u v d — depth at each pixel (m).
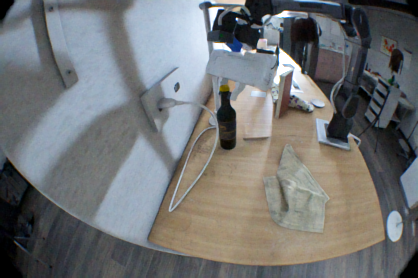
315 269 0.584
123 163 0.227
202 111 0.641
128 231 0.220
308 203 0.279
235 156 0.437
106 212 0.177
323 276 0.506
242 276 0.700
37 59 0.064
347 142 0.381
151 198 0.307
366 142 1.336
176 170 0.422
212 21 0.713
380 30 1.128
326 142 0.406
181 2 0.345
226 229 0.282
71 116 0.128
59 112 0.110
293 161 0.383
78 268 0.597
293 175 0.349
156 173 0.330
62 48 0.090
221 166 0.416
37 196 1.171
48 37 0.067
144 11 0.214
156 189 0.329
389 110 1.134
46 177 0.090
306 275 0.573
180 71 0.388
